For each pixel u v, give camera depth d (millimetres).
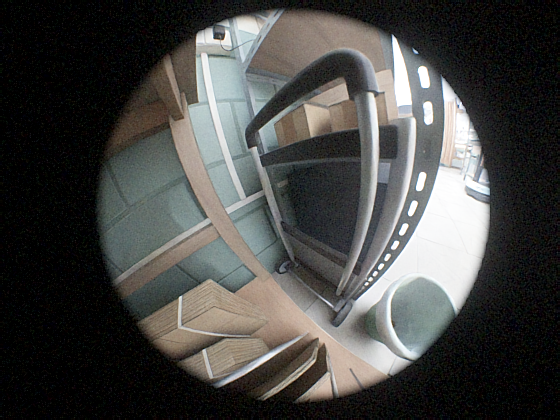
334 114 153
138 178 103
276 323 216
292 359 115
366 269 142
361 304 275
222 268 318
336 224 308
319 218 358
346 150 94
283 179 426
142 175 110
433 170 53
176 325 55
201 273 261
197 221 242
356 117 129
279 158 185
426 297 101
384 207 92
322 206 320
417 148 58
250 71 175
